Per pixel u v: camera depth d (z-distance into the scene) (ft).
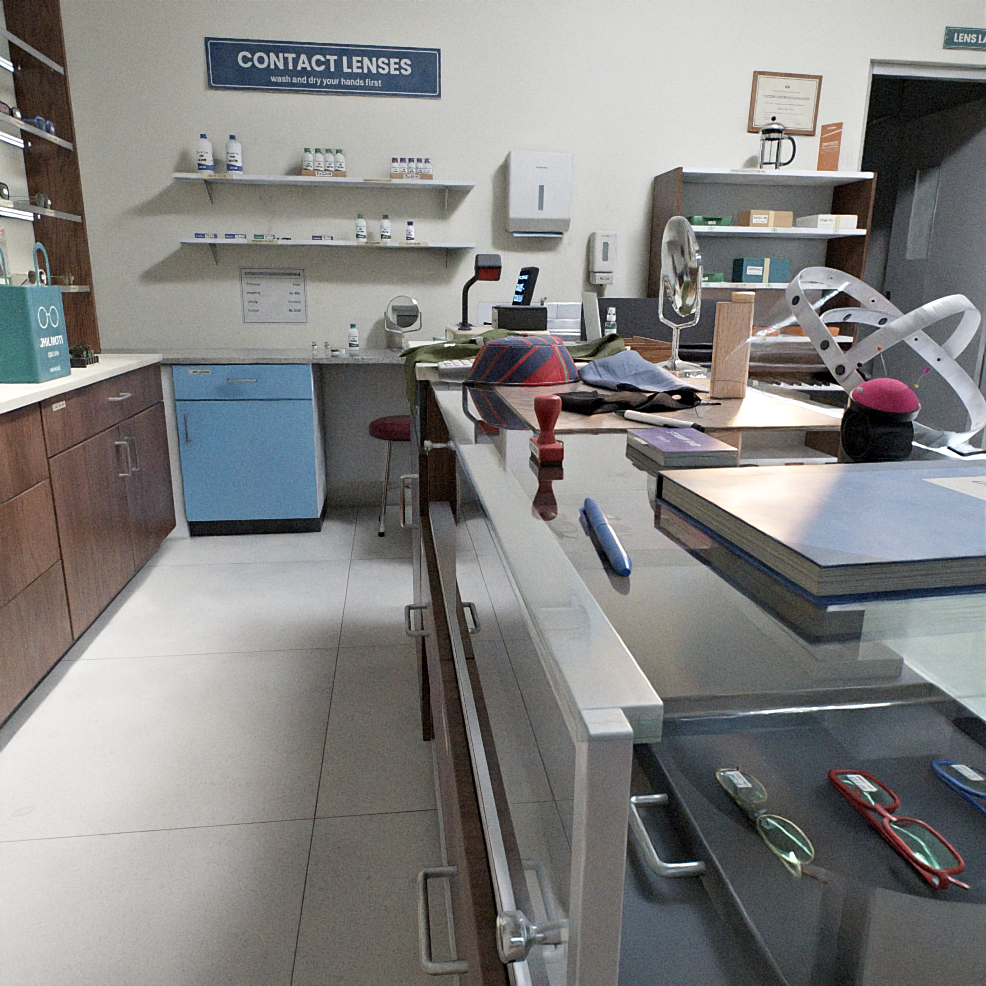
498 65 11.435
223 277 11.692
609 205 12.150
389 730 6.386
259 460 10.904
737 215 12.349
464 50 11.325
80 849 5.010
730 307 3.507
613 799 0.979
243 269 11.696
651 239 12.257
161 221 11.387
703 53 11.757
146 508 9.486
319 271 11.846
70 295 9.798
